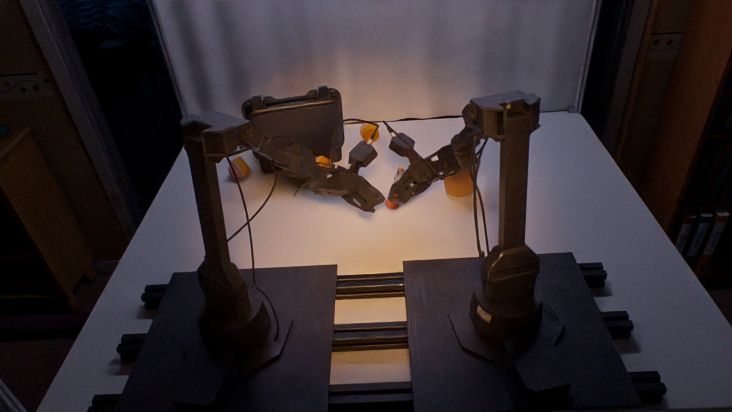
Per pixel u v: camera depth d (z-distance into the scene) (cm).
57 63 187.4
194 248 133.7
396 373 100.0
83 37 365.6
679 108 184.9
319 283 114.2
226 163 166.3
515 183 84.7
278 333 102.6
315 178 106.6
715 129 177.1
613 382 90.3
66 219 222.4
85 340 111.7
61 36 185.8
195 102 178.9
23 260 238.8
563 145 161.6
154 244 136.1
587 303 104.7
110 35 389.9
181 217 144.8
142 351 102.4
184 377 90.5
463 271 114.2
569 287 108.4
